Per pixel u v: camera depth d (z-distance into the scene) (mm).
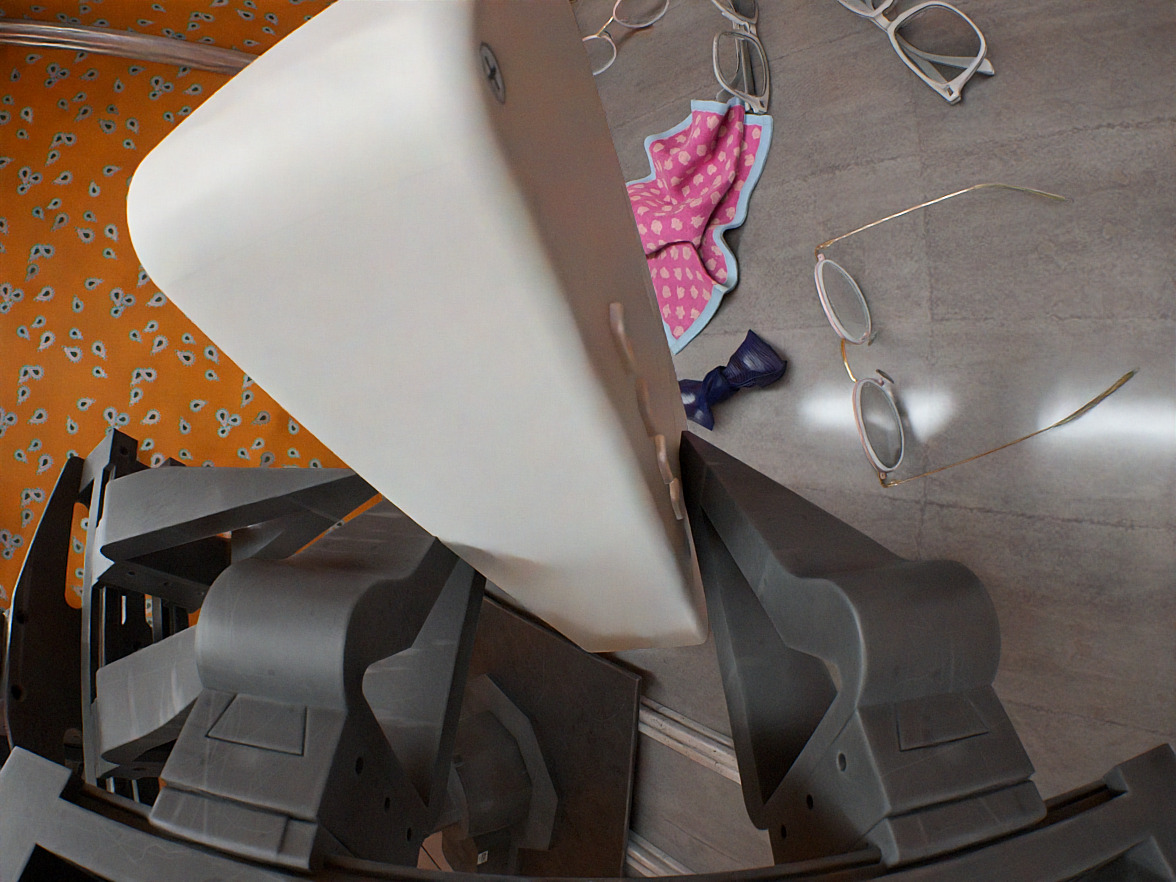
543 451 59
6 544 497
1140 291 179
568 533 77
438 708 84
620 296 71
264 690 51
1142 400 182
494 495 67
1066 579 209
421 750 79
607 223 71
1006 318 233
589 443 58
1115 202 183
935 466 266
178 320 652
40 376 526
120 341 599
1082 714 193
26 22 401
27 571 109
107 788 88
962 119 239
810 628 62
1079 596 203
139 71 552
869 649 51
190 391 672
